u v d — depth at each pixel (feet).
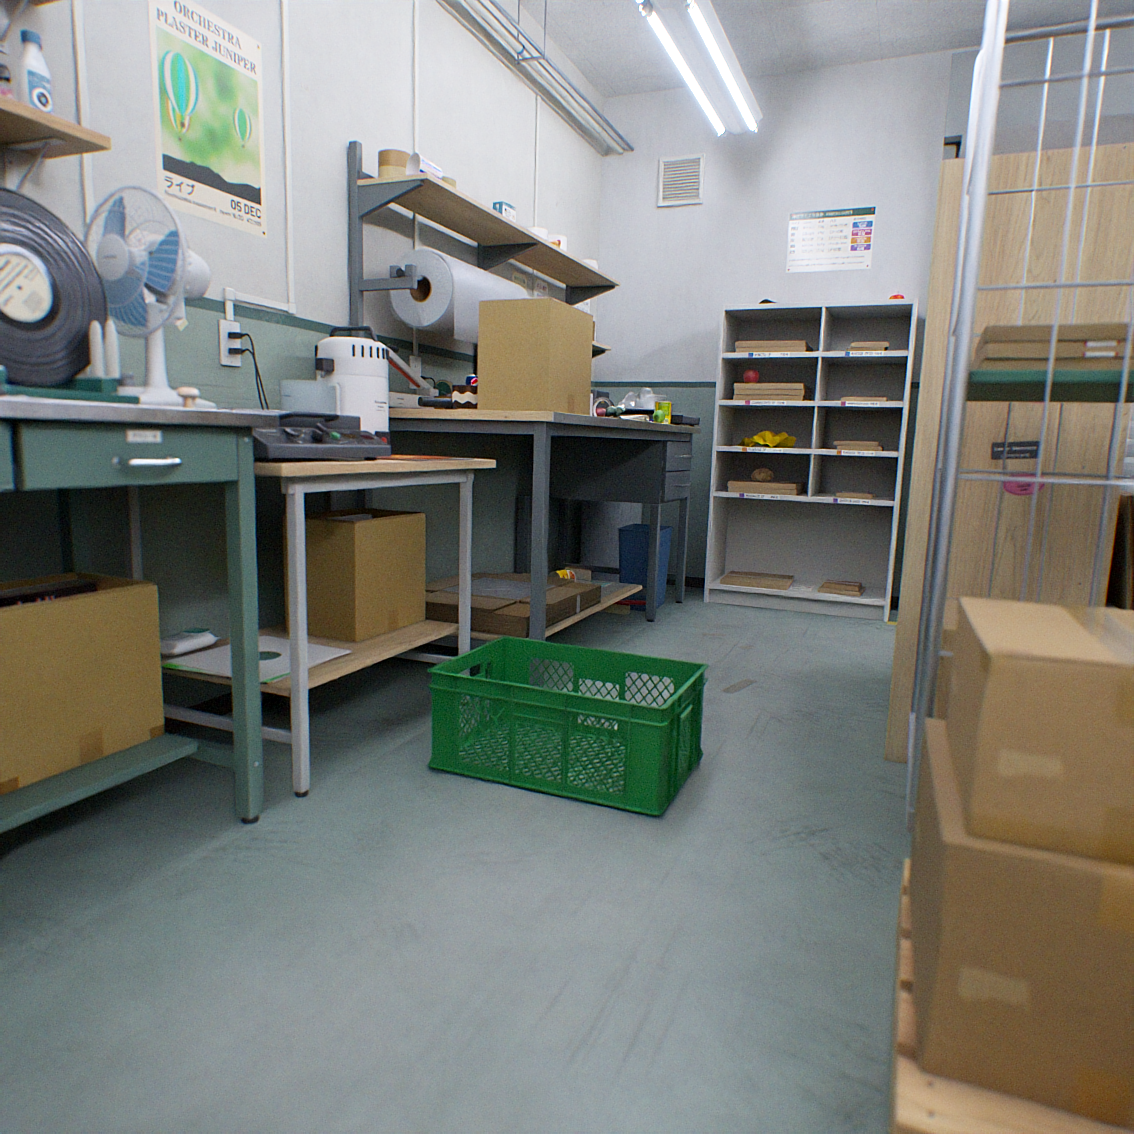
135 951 4.152
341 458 6.885
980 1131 2.743
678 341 14.743
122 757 5.286
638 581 12.836
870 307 12.396
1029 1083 2.861
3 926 4.323
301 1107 3.226
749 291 14.143
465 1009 3.808
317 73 8.018
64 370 4.374
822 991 4.014
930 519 6.161
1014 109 11.735
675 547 15.272
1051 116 11.573
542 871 5.045
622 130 14.643
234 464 5.044
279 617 8.202
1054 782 2.774
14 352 4.132
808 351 12.991
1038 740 2.775
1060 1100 2.831
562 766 6.030
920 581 6.724
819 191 13.496
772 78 13.552
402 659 9.705
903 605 6.801
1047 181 6.021
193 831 5.406
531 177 12.376
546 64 12.502
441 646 10.362
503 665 7.574
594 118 13.339
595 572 14.604
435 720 6.469
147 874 4.869
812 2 11.302
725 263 14.240
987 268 6.245
